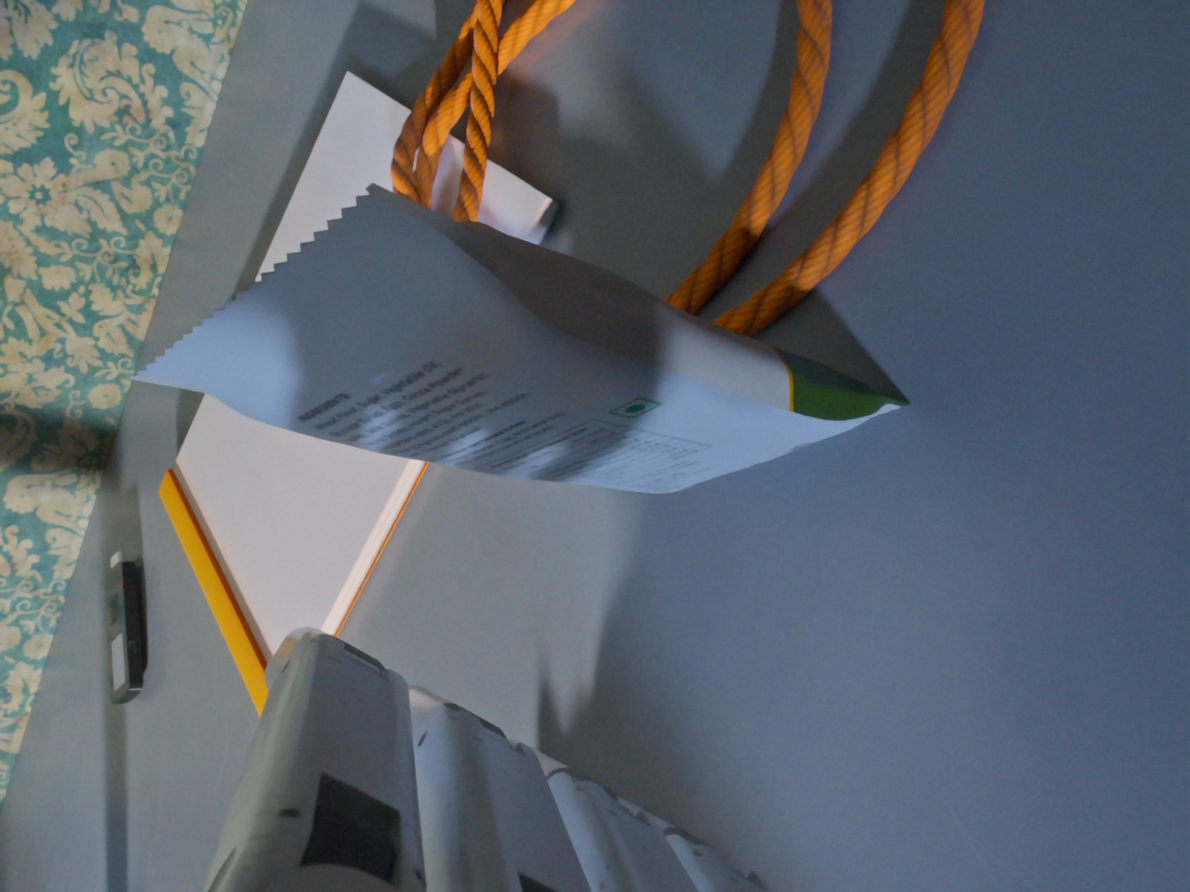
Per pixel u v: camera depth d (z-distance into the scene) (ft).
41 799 2.106
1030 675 0.717
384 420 0.535
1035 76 0.796
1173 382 0.684
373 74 1.615
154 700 1.787
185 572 1.791
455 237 0.406
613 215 1.131
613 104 1.167
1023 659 0.722
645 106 1.126
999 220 0.796
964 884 0.723
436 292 0.435
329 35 1.762
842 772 0.808
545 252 0.479
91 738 1.968
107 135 1.968
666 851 0.346
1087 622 0.696
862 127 0.907
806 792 0.828
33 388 2.026
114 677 1.845
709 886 0.360
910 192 0.859
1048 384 0.745
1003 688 0.729
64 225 1.965
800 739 0.841
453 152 1.336
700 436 0.646
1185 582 0.657
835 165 0.922
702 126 1.055
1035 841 0.694
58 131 1.902
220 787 1.553
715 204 1.021
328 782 0.234
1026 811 0.702
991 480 0.763
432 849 0.281
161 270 2.138
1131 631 0.675
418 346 0.468
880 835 0.775
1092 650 0.690
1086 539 0.706
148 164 2.044
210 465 1.716
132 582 1.914
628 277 1.095
